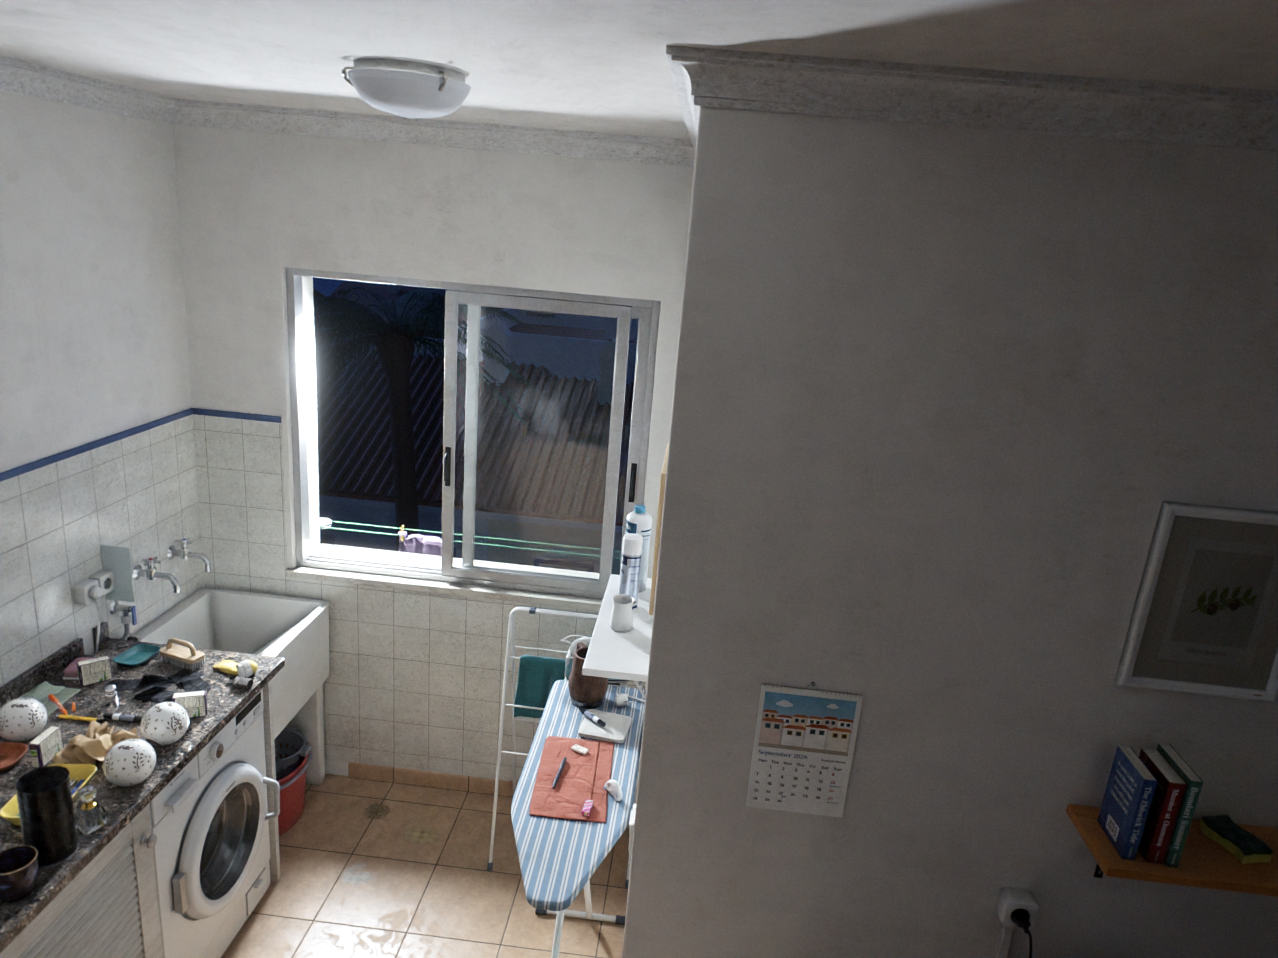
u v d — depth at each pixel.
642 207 2.984
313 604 3.447
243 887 2.875
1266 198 1.447
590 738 2.633
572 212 3.006
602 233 3.018
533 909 3.094
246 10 1.403
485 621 3.464
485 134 2.932
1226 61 1.188
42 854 1.925
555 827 2.236
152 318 3.023
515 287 3.093
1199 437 1.564
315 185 3.047
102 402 2.812
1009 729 1.753
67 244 2.591
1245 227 1.462
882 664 1.735
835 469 1.632
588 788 2.395
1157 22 1.028
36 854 1.860
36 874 1.860
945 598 1.686
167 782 2.282
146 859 2.256
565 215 3.011
